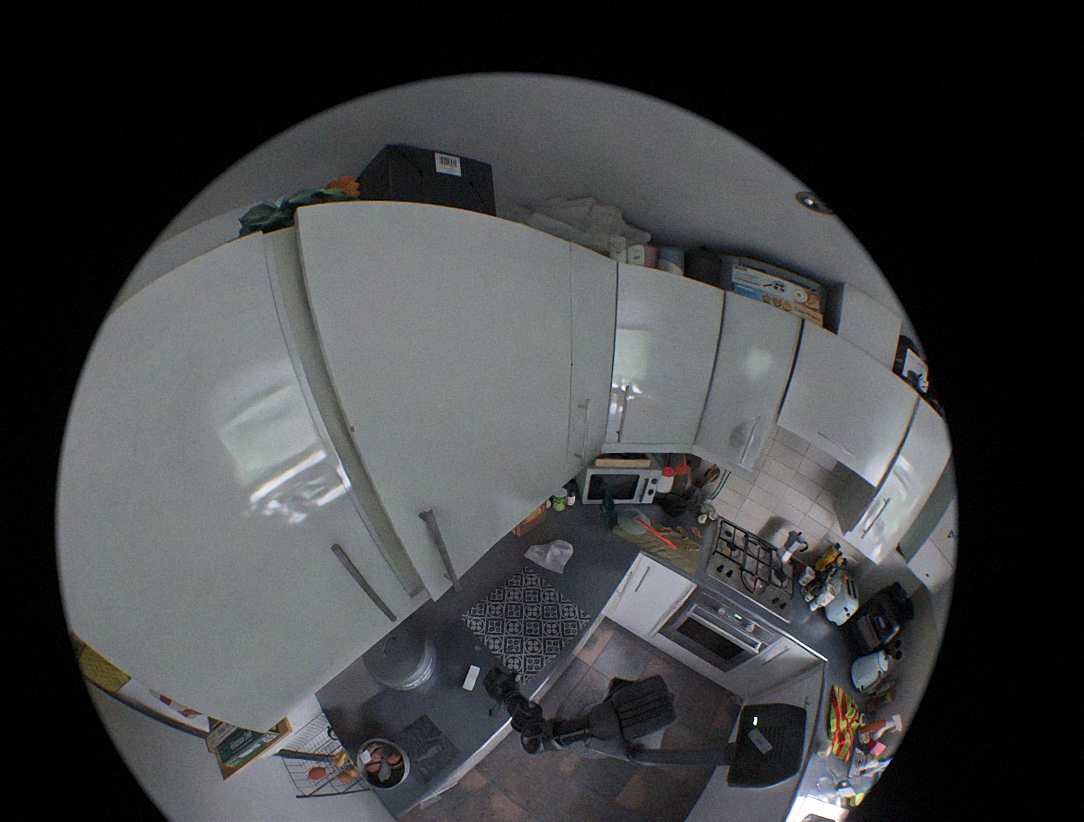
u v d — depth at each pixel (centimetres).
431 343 31.7
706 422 93.0
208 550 21.3
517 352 46.1
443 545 46.8
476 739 72.0
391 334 26.6
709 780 88.0
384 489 36.6
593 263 48.7
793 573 93.5
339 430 32.9
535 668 90.0
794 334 43.3
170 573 16.5
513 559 128.2
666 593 129.9
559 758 123.2
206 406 15.7
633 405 92.1
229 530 23.4
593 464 136.7
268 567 29.8
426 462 41.1
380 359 27.3
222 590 24.1
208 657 22.7
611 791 101.6
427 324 29.6
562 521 144.1
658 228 52.7
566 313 52.0
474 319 34.9
